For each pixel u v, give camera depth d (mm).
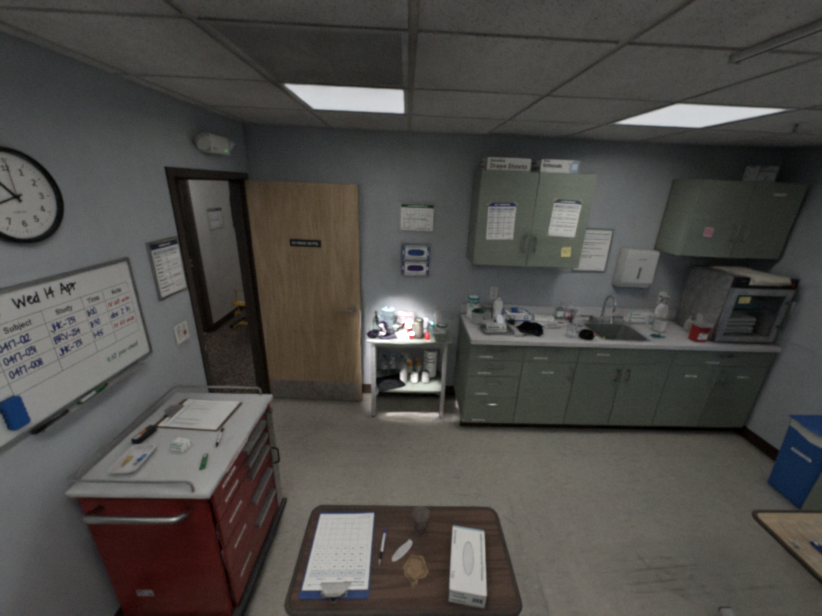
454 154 2807
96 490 1281
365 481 2499
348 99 1788
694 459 2839
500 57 1127
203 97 1864
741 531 2240
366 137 2751
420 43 1043
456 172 2855
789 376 2779
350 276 2961
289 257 2911
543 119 2066
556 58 1116
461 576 1141
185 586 1490
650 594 1864
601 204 2968
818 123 1873
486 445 2899
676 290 3255
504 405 2960
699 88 1359
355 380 3318
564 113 1886
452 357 3454
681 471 2710
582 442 2980
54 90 1261
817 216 2622
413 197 2916
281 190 2726
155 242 1777
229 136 2502
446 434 3008
